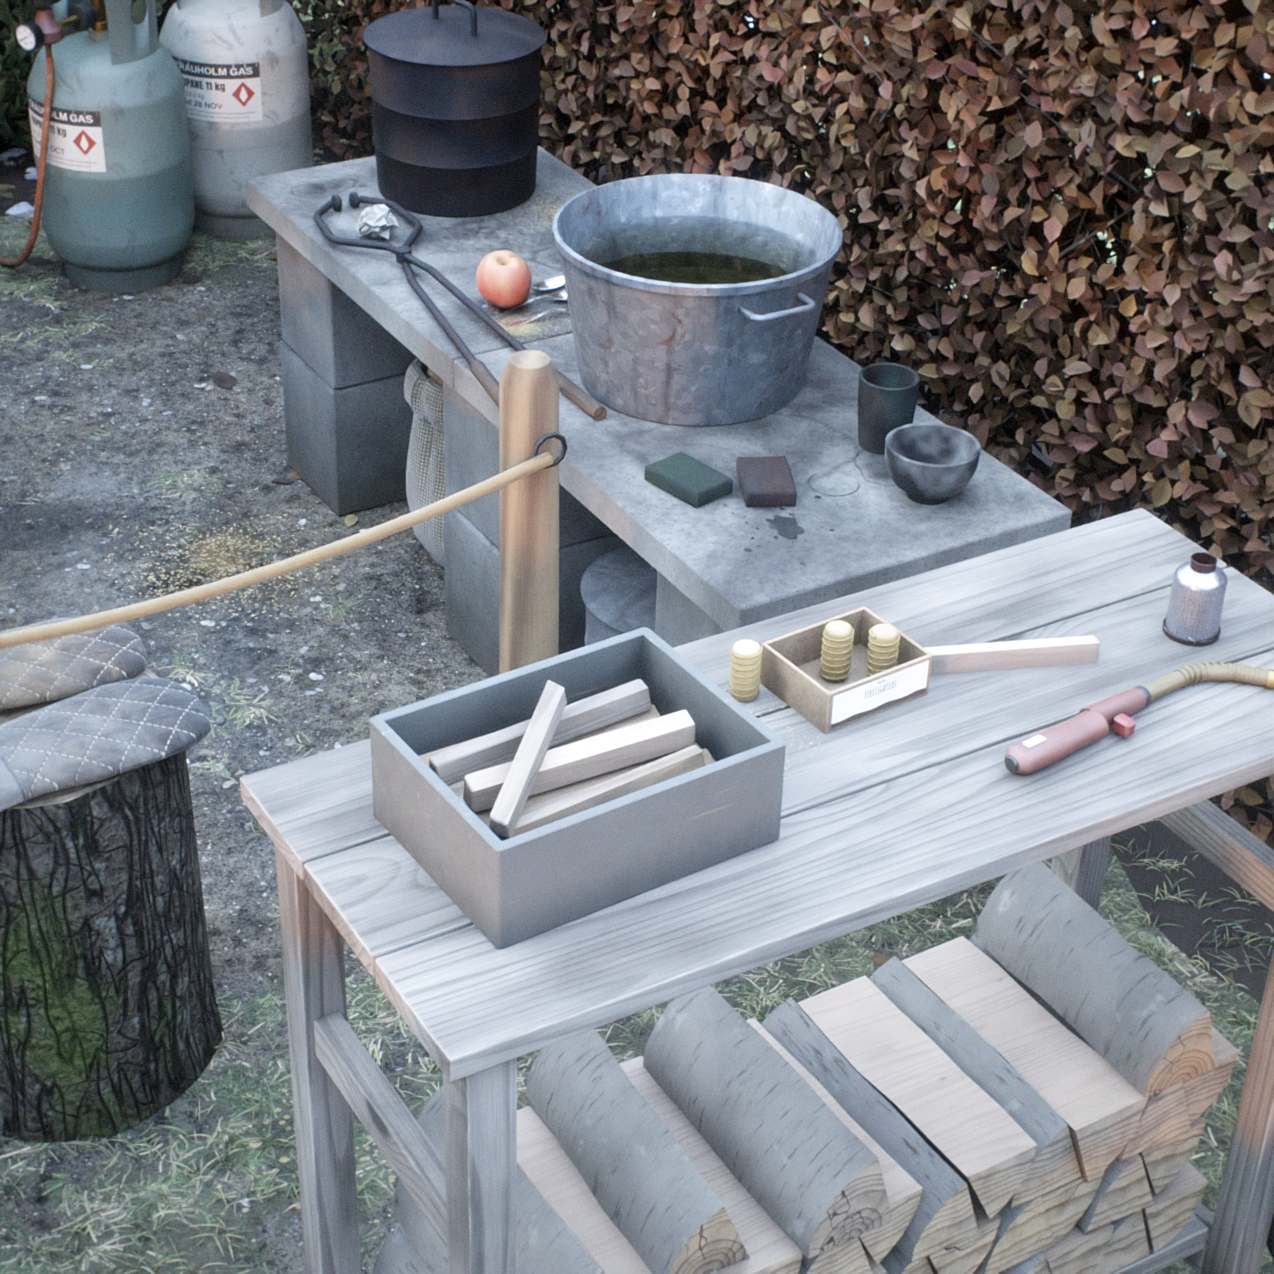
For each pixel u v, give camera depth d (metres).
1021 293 3.295
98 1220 2.625
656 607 3.024
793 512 2.957
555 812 1.704
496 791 1.730
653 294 3.015
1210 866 3.216
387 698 3.508
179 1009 2.750
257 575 2.324
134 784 2.550
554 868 1.668
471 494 2.411
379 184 3.785
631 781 1.738
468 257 3.594
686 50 3.891
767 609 2.784
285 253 3.860
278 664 3.577
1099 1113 2.138
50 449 4.132
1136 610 2.089
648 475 3.004
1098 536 2.198
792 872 1.761
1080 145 3.060
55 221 4.615
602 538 3.458
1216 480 3.080
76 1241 2.587
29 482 4.031
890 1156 2.114
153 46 4.514
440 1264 2.037
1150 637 2.052
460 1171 1.684
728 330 3.045
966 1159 2.085
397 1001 1.645
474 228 3.689
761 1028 2.222
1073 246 3.233
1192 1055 2.163
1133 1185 2.226
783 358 3.125
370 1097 1.864
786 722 1.927
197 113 4.763
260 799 1.820
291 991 1.944
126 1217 2.629
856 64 3.618
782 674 1.942
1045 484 3.322
